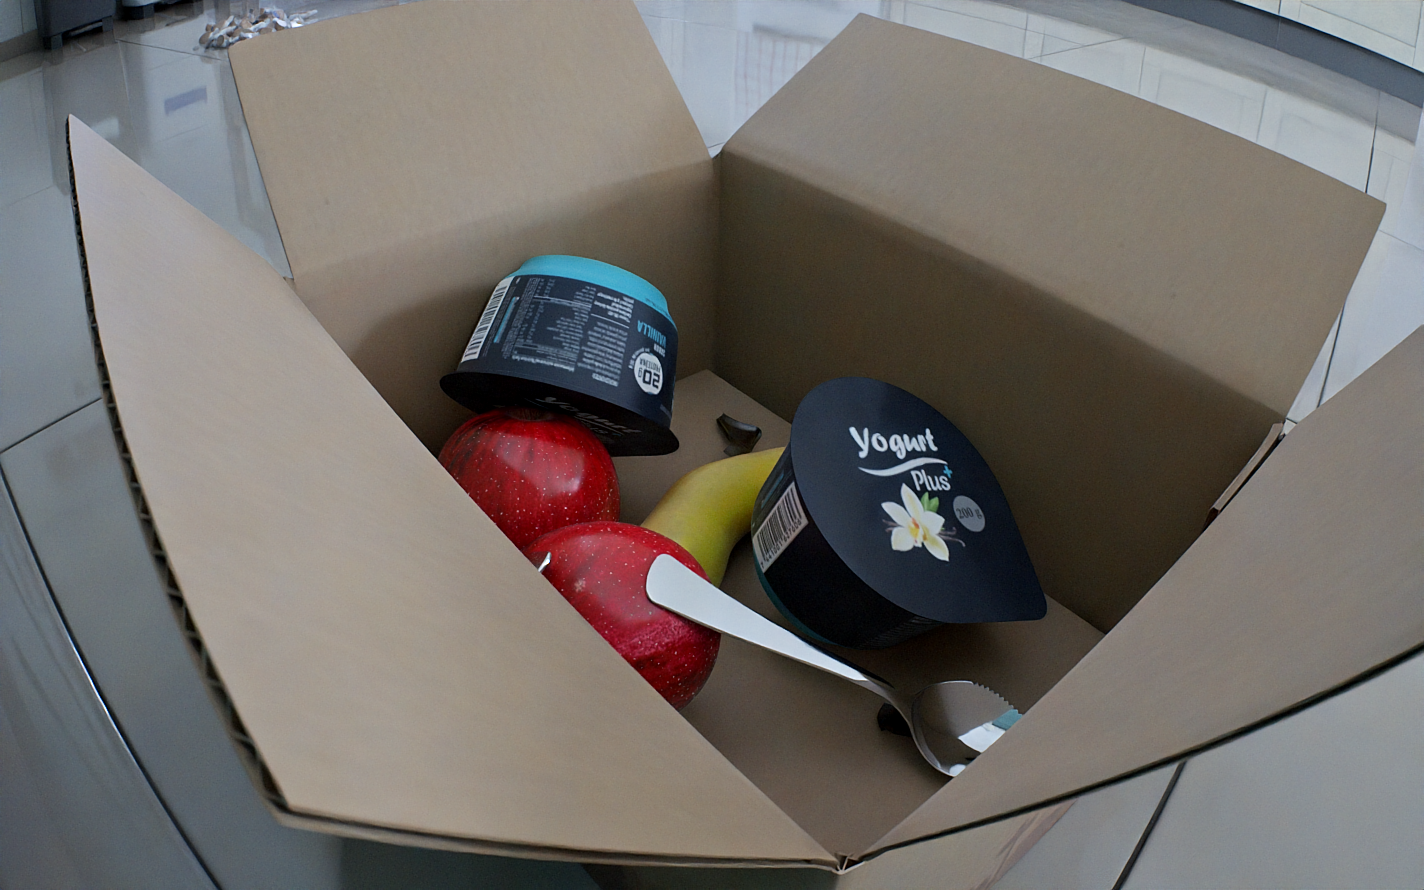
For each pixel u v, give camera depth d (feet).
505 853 0.286
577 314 1.207
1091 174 1.224
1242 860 0.939
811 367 1.572
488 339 1.220
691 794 0.449
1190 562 0.672
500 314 1.233
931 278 1.304
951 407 1.359
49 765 0.947
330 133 1.224
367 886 0.906
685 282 1.645
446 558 0.544
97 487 1.436
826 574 1.057
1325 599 0.334
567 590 0.962
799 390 1.617
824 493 1.056
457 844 0.270
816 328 1.529
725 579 1.343
